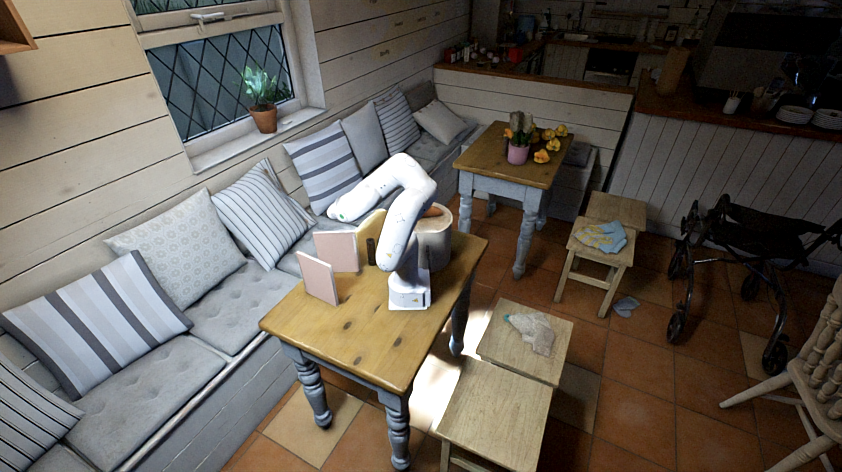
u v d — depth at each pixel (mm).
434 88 3366
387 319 1230
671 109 2372
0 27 923
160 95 1382
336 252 1345
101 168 1281
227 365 1431
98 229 1324
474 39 3632
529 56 3840
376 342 1159
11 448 1037
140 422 1199
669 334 2087
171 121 1443
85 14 1133
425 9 2878
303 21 1942
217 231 1604
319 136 2098
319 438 1663
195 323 1516
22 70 1048
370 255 1404
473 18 3632
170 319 1419
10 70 1028
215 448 1495
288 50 2014
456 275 1397
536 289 2393
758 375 1919
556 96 2939
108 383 1298
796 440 1666
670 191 2658
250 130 1925
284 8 1903
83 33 1142
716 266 2574
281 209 1824
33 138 1107
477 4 3549
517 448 1209
